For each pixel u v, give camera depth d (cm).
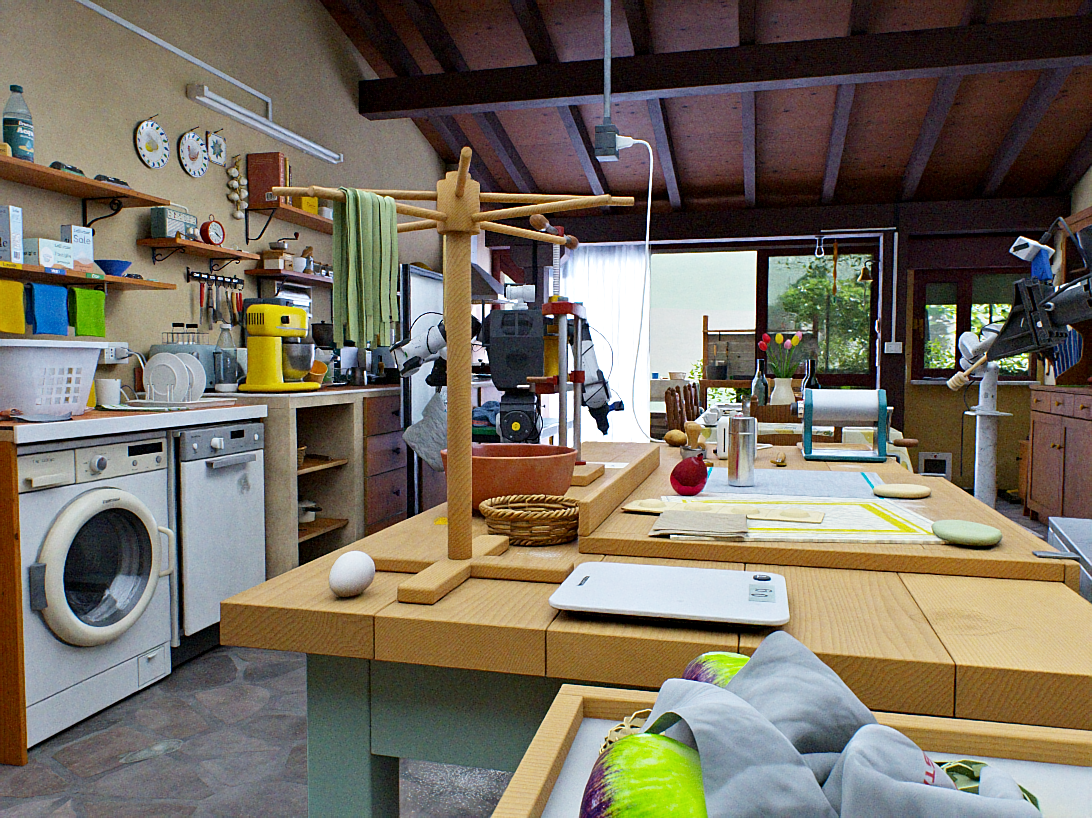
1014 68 434.2
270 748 225.5
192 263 367.0
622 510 123.7
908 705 68.0
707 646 71.9
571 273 738.6
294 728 237.8
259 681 272.8
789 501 129.2
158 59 344.5
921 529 107.6
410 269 378.8
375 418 383.2
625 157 628.4
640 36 460.0
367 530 377.7
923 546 99.7
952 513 121.6
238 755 221.8
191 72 364.3
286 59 436.2
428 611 80.7
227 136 389.5
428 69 528.6
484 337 315.7
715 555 101.1
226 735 233.3
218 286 376.6
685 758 42.1
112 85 320.4
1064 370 582.2
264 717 245.1
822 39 445.7
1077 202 598.9
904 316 643.3
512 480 124.2
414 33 492.4
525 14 447.3
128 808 195.1
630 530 108.9
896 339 645.6
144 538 258.1
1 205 274.6
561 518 108.8
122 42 325.0
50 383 261.2
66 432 224.5
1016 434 670.2
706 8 454.5
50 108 292.8
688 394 492.4
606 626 76.2
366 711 87.2
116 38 322.0
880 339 649.9
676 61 465.4
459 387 93.0
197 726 239.0
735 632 74.6
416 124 598.3
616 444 246.2
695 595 80.0
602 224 698.1
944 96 499.5
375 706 87.0
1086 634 74.2
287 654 298.5
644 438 731.7
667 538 104.0
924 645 71.2
